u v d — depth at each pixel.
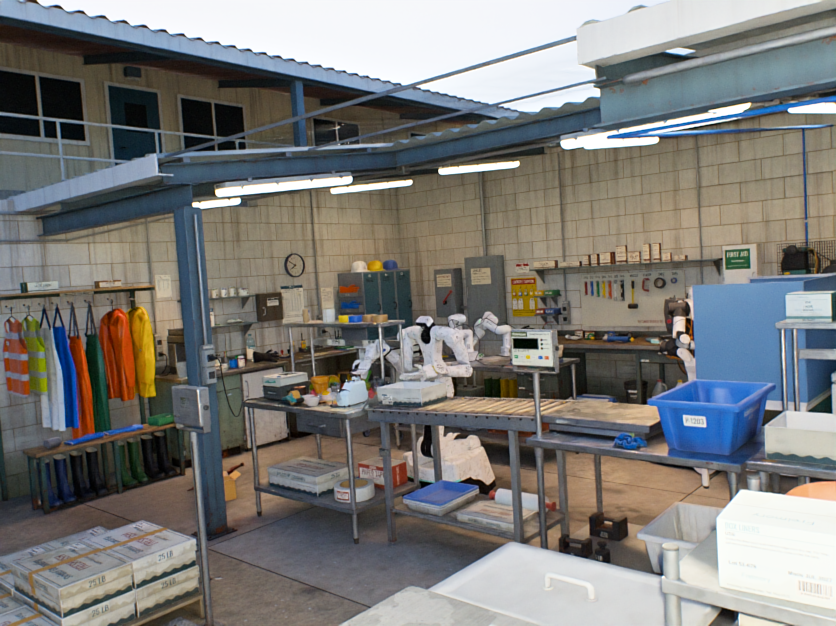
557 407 4.106
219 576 4.383
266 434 7.694
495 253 9.174
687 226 7.563
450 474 5.191
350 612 3.806
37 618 3.389
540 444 3.715
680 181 7.570
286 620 3.762
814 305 3.300
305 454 7.278
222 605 3.986
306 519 5.317
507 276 9.085
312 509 5.537
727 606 1.417
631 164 7.902
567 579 2.052
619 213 8.041
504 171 8.979
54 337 6.501
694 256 7.543
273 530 5.128
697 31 2.465
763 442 3.399
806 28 3.229
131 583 3.565
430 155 6.322
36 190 6.057
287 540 4.914
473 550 4.532
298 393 5.118
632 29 2.612
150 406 7.313
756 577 1.403
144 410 7.273
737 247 7.120
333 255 9.259
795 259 6.523
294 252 8.780
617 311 8.143
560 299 8.621
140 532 3.988
